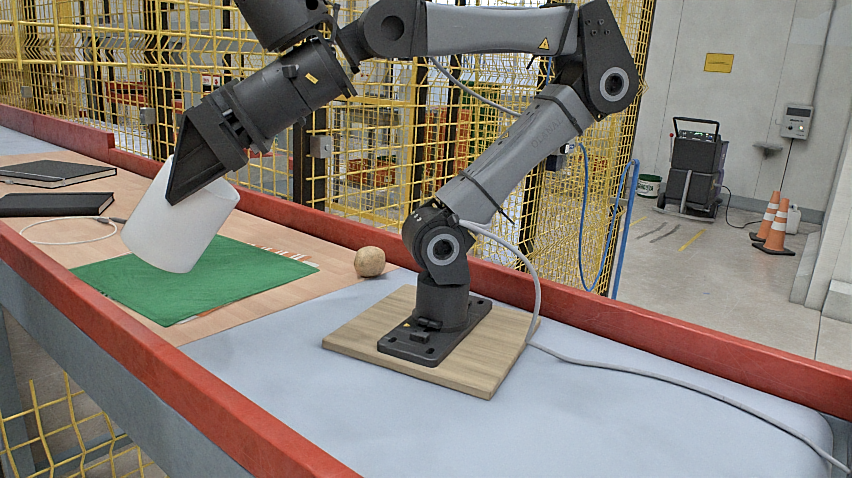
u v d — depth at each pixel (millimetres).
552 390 573
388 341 610
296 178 1154
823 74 5382
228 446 443
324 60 518
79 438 852
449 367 581
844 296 3123
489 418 519
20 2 2026
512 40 559
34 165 1385
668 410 549
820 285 3267
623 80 595
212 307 696
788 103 5627
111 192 1170
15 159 1543
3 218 1002
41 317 729
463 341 640
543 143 605
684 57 6177
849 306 3116
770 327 3013
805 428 529
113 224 994
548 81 1839
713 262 4118
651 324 665
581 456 473
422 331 616
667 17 6204
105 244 905
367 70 9068
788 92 5608
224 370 566
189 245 544
